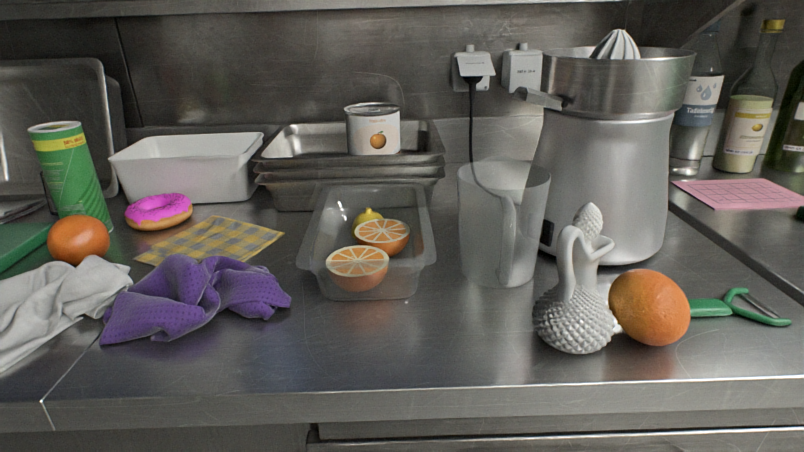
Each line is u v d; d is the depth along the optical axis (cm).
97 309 53.2
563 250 41.4
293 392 42.7
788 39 95.7
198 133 100.8
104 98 87.2
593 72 52.4
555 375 43.7
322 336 49.9
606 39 57.3
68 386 44.2
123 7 81.4
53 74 91.5
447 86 99.1
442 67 97.4
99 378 45.1
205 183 83.9
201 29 93.7
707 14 74.2
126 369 46.1
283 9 81.9
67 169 68.4
